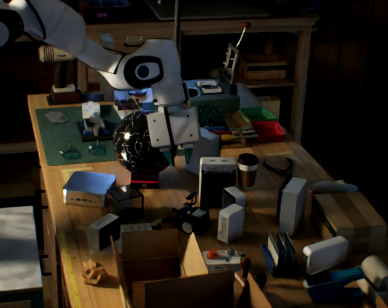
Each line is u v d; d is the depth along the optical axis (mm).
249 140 2839
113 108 3063
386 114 5637
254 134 2788
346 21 5316
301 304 1937
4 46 1922
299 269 2043
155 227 2248
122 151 2375
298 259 2125
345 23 5321
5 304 3401
